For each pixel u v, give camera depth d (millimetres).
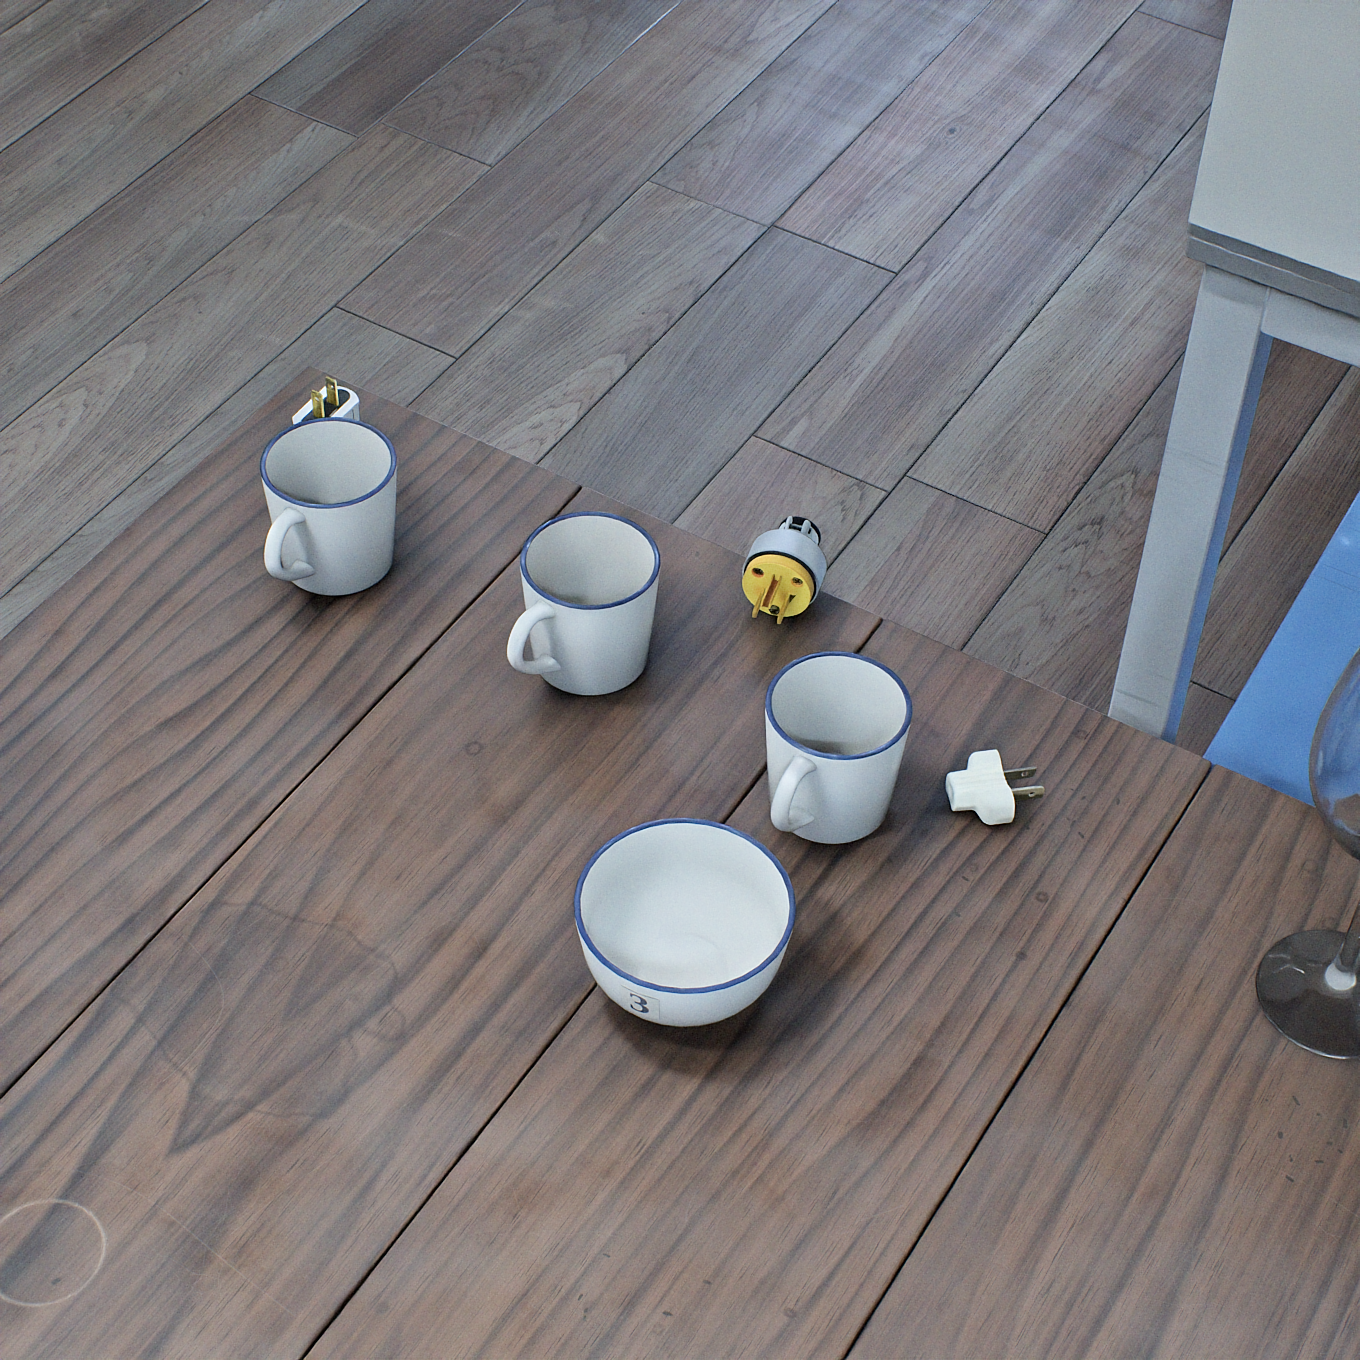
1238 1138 1094
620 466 2476
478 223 2731
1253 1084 1114
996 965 1153
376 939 1151
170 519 1333
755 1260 1046
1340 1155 1090
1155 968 1155
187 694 1249
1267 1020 1137
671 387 2559
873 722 1209
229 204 2740
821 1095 1102
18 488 2426
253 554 1317
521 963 1145
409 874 1177
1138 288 2694
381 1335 1017
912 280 2690
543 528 1242
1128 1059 1120
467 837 1193
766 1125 1091
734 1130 1088
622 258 2699
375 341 2592
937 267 2707
